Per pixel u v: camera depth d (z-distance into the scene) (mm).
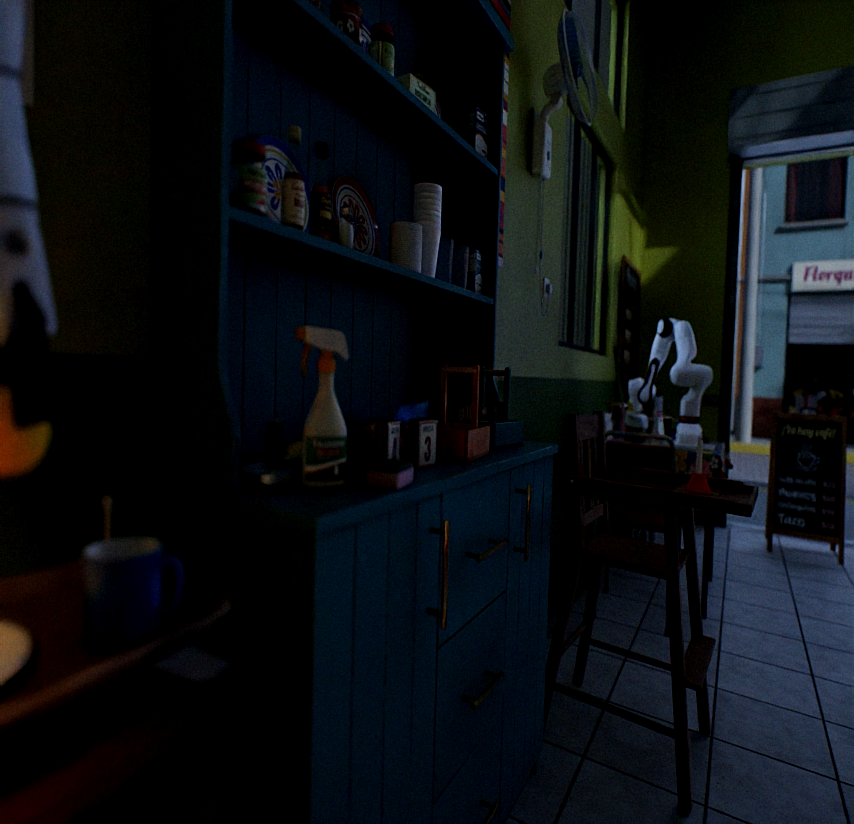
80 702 797
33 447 547
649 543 2143
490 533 1374
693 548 2075
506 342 2531
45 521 869
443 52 1877
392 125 1535
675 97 5433
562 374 3342
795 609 3356
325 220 1182
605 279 4512
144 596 612
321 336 970
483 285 1922
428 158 1760
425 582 1093
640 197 5459
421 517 1069
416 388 1813
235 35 1127
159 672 1001
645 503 1840
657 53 5513
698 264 5347
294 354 1313
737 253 5117
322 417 969
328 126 1385
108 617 593
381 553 953
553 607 3208
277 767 846
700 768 1922
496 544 1316
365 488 997
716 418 5285
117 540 661
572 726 2119
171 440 975
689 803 1714
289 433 1310
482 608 1350
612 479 2227
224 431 901
